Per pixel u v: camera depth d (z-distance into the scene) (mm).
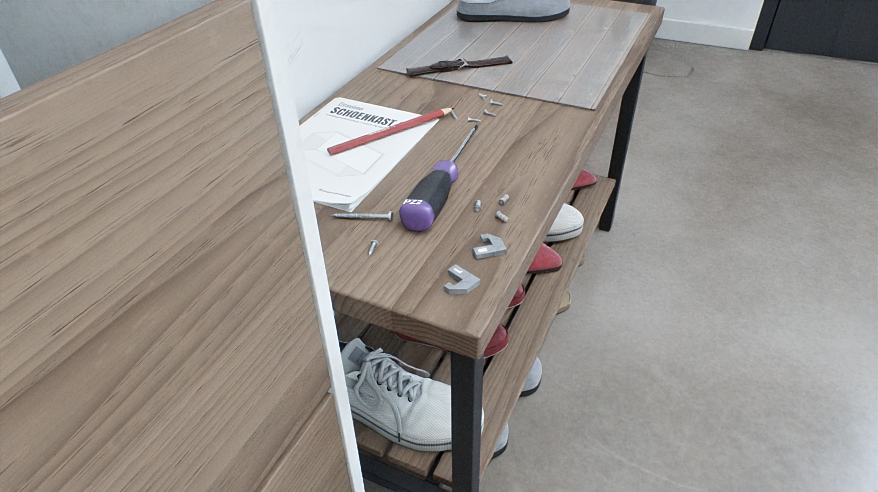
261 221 392
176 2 364
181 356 358
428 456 798
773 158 1563
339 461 599
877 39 1903
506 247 603
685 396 1027
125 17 388
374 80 884
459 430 647
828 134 1645
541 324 967
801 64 1965
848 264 1264
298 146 406
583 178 1231
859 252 1291
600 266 1269
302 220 433
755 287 1217
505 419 838
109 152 281
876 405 1012
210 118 330
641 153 1591
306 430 522
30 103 245
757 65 1967
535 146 744
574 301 1194
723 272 1251
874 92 1814
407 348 934
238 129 352
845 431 976
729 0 2000
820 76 1899
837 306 1177
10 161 243
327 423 553
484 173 701
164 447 365
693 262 1275
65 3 404
